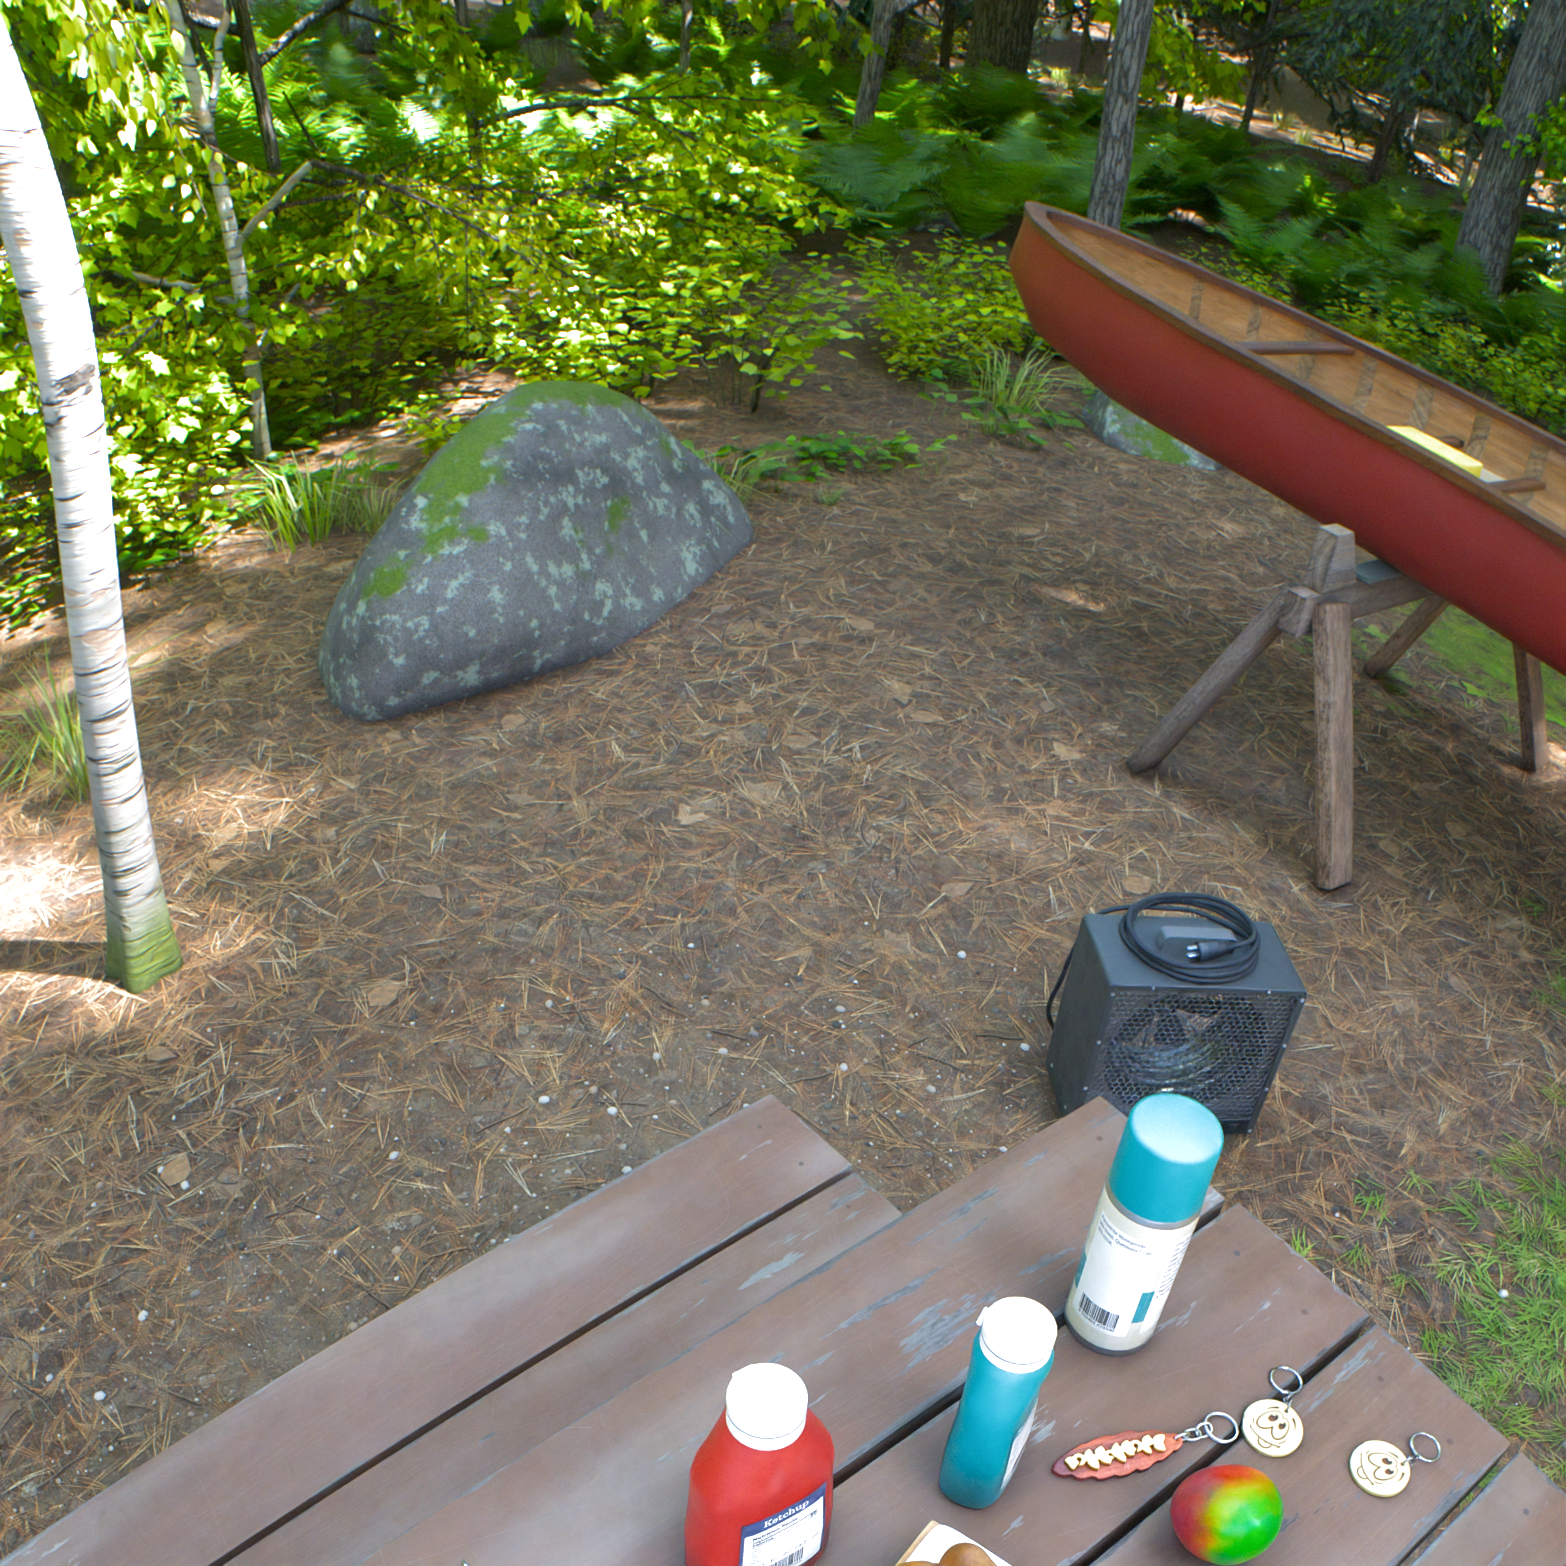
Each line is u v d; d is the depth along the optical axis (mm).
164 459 3071
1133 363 2414
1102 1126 1200
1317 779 2539
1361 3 5392
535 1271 1465
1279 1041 2120
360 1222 2018
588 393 2710
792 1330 1059
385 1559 932
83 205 2773
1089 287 2369
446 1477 1333
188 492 3243
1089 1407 1050
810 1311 1069
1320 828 2594
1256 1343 1097
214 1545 1270
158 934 2191
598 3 12208
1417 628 3051
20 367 2829
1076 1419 1044
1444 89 5441
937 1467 1011
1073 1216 1144
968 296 4133
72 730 2522
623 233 3232
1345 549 2253
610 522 2818
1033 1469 1018
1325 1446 1054
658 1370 1029
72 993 2227
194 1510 1286
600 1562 948
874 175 5060
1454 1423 1079
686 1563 939
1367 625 3450
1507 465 2495
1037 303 2541
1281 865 2711
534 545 2637
